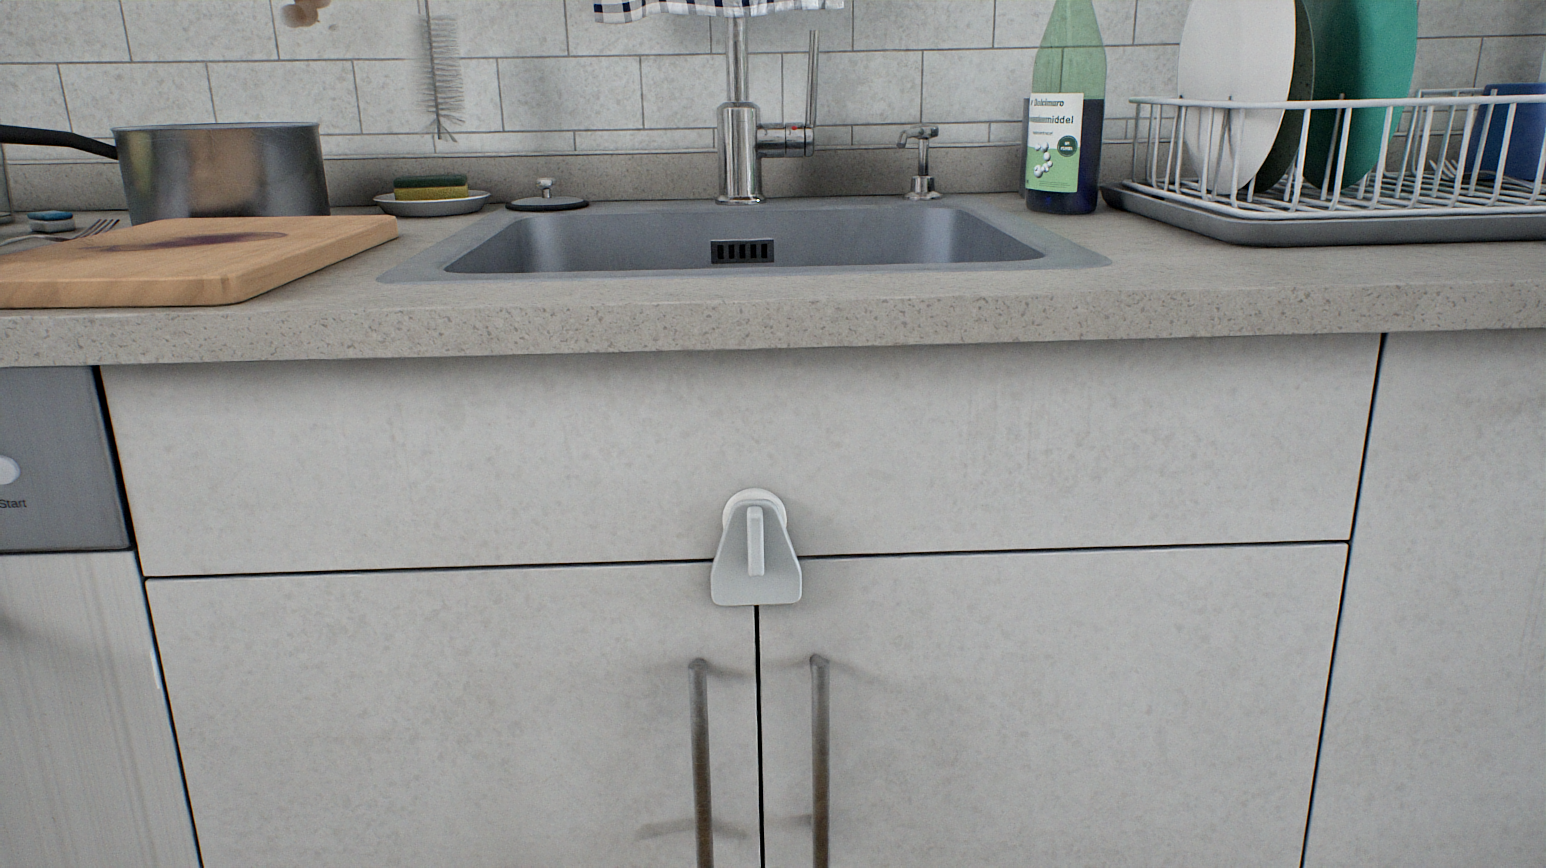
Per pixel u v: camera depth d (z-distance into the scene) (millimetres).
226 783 777
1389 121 790
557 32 1167
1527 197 899
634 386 699
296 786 780
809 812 801
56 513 706
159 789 777
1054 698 779
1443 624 770
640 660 758
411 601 739
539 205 1116
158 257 735
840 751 786
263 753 771
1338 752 800
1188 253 790
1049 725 785
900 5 1170
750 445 713
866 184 1222
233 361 655
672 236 1115
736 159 1123
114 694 753
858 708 776
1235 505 738
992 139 1215
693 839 805
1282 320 669
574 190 1213
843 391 704
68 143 987
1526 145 1006
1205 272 714
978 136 1214
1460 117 1226
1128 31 1186
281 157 996
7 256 750
